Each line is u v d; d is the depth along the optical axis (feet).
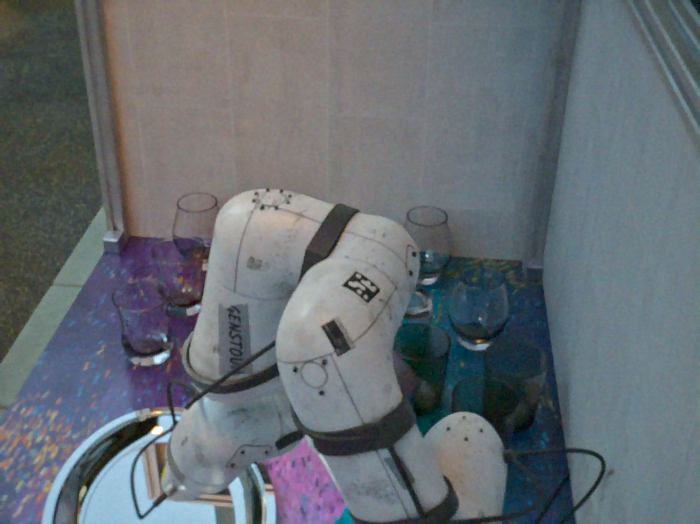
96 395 4.085
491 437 2.588
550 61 4.382
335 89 4.653
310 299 2.091
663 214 2.523
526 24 4.387
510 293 4.800
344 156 4.844
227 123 4.810
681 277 2.311
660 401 2.433
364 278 2.156
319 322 2.039
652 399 2.515
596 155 3.576
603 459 2.928
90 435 3.872
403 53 4.520
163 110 4.806
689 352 2.204
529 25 4.388
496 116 4.645
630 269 2.876
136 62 4.681
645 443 2.559
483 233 5.005
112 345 4.387
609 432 3.029
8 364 8.889
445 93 4.607
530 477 2.454
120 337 4.441
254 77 4.661
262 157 4.894
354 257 2.217
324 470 3.720
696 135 1.920
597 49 3.702
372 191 4.937
